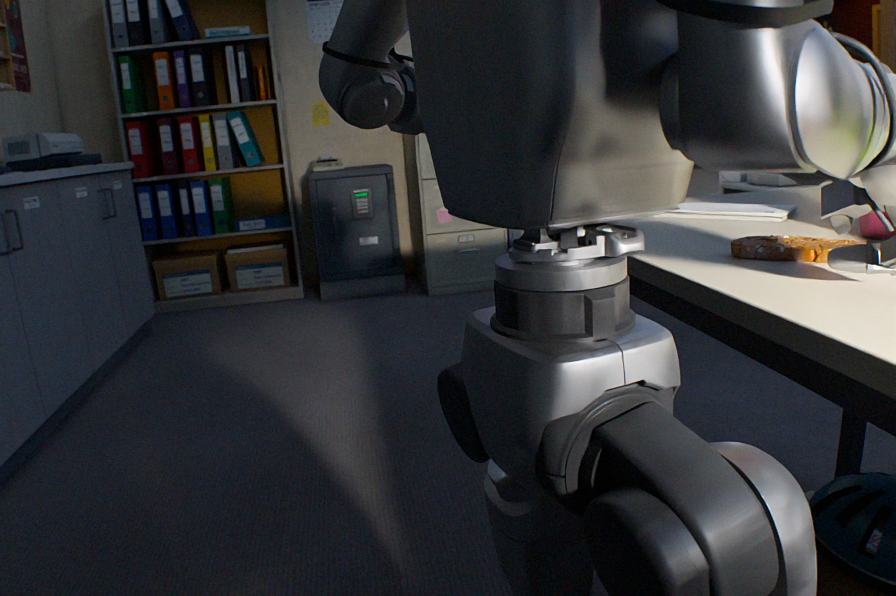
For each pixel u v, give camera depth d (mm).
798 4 240
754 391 2010
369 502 1582
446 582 1263
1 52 2416
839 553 845
